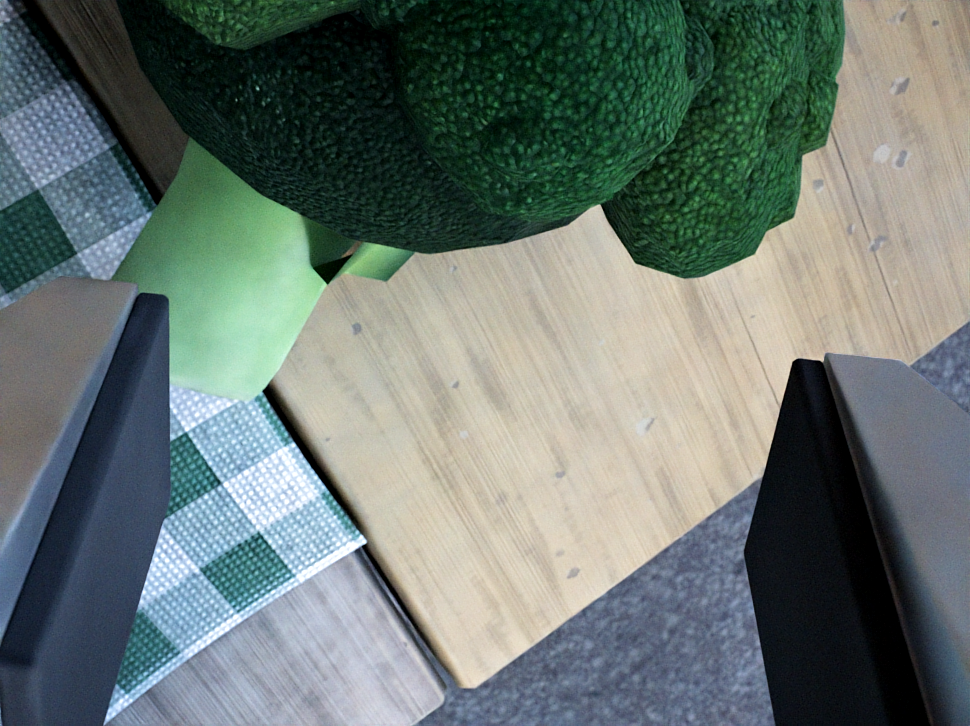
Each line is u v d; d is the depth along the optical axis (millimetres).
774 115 201
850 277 349
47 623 69
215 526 302
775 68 198
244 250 243
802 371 94
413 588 328
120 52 265
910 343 363
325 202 213
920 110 341
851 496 83
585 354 326
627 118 182
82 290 92
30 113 261
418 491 320
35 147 264
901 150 343
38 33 257
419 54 182
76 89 263
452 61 179
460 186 193
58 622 71
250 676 318
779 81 200
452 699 1143
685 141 200
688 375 339
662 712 1235
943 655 69
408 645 333
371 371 306
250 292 249
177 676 311
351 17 191
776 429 97
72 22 260
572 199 189
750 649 1252
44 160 265
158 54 207
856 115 335
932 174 349
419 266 303
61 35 261
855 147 337
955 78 343
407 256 245
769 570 96
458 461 322
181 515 298
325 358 301
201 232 246
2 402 79
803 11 201
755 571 99
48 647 69
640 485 344
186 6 180
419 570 327
